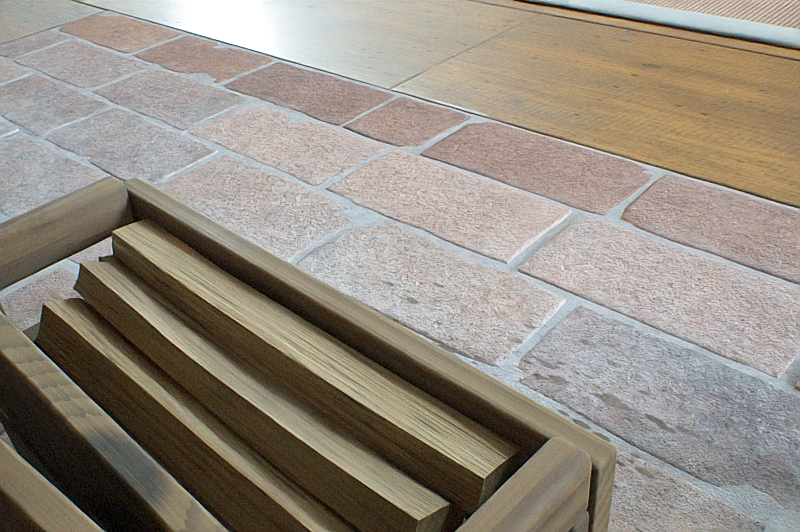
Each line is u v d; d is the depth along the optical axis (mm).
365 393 287
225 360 324
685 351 518
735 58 912
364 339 307
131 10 1272
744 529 406
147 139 855
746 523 409
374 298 590
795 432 455
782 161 710
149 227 401
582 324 549
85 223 401
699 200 668
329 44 1060
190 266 367
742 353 512
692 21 1004
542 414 263
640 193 687
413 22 1108
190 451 302
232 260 361
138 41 1138
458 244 643
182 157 811
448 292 589
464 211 682
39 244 387
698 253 607
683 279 580
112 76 1028
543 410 264
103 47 1131
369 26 1109
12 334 321
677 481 434
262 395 304
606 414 478
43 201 760
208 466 295
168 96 955
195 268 365
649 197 678
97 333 357
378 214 692
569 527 244
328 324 323
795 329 526
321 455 272
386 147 797
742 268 589
